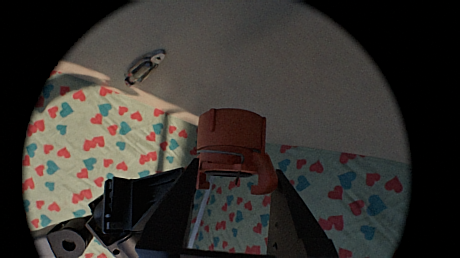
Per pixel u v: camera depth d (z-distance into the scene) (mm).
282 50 181
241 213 739
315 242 108
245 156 149
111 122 628
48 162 534
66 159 568
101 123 609
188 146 836
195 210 950
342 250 422
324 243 108
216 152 145
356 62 151
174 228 102
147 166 748
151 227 100
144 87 470
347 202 440
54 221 580
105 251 721
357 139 346
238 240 719
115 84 512
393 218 344
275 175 148
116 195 212
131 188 216
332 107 263
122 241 279
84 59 350
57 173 559
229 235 766
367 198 403
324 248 105
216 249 813
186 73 316
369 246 374
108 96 600
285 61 198
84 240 259
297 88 249
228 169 140
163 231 99
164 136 759
